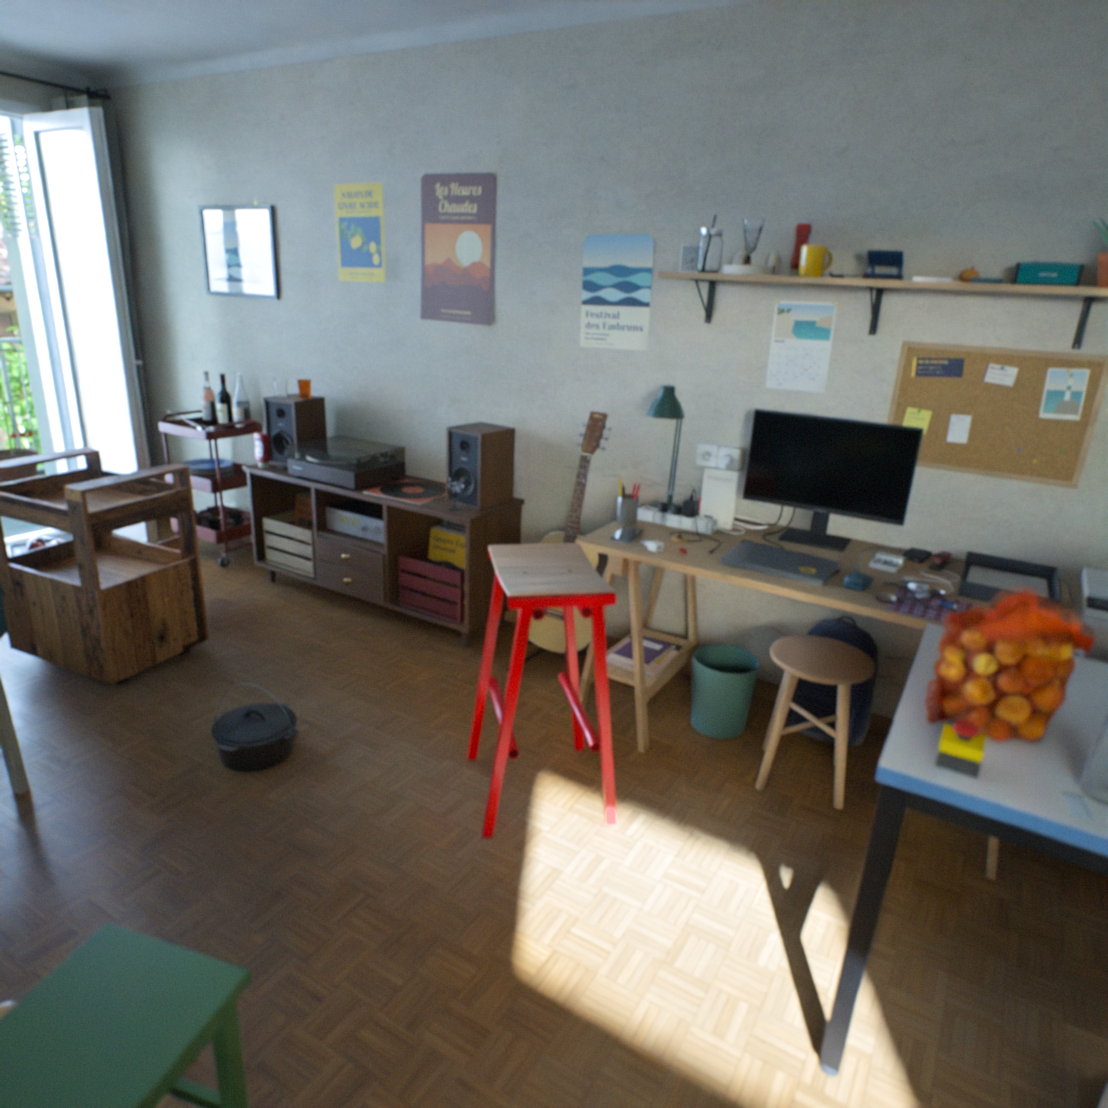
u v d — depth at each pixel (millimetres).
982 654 1431
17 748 2323
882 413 2629
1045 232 2270
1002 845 2343
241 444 4432
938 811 1352
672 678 3251
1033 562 2512
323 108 3506
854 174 2484
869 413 2650
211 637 3408
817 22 2427
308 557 4043
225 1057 1285
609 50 2781
